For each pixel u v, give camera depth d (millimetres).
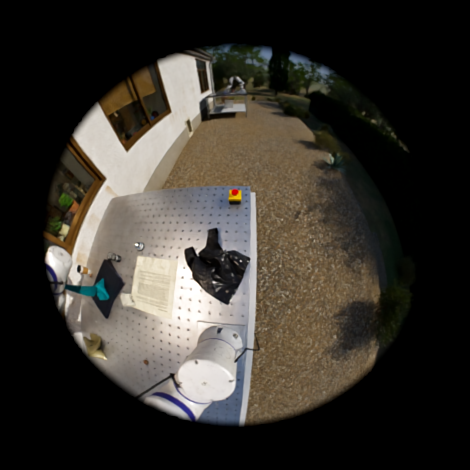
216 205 759
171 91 1346
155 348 436
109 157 807
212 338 377
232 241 665
